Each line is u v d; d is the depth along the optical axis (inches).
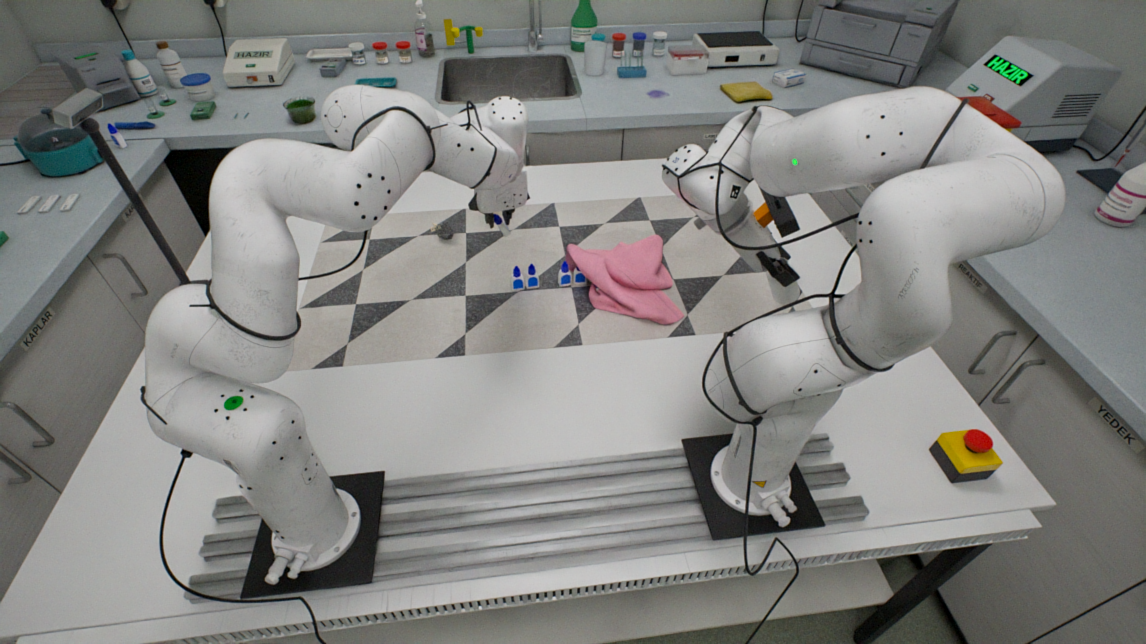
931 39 71.03
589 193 63.16
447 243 56.27
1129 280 46.13
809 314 23.84
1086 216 52.78
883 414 41.67
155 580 32.83
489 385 43.38
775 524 34.03
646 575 33.33
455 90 83.32
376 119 25.21
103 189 55.01
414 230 57.82
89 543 34.36
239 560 33.69
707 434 40.31
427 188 63.69
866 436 40.28
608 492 35.72
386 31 81.73
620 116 67.42
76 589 32.44
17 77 74.78
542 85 84.40
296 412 26.31
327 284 51.68
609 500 35.33
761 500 33.57
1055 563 45.09
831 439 40.08
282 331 24.54
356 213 23.43
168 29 78.33
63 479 47.09
